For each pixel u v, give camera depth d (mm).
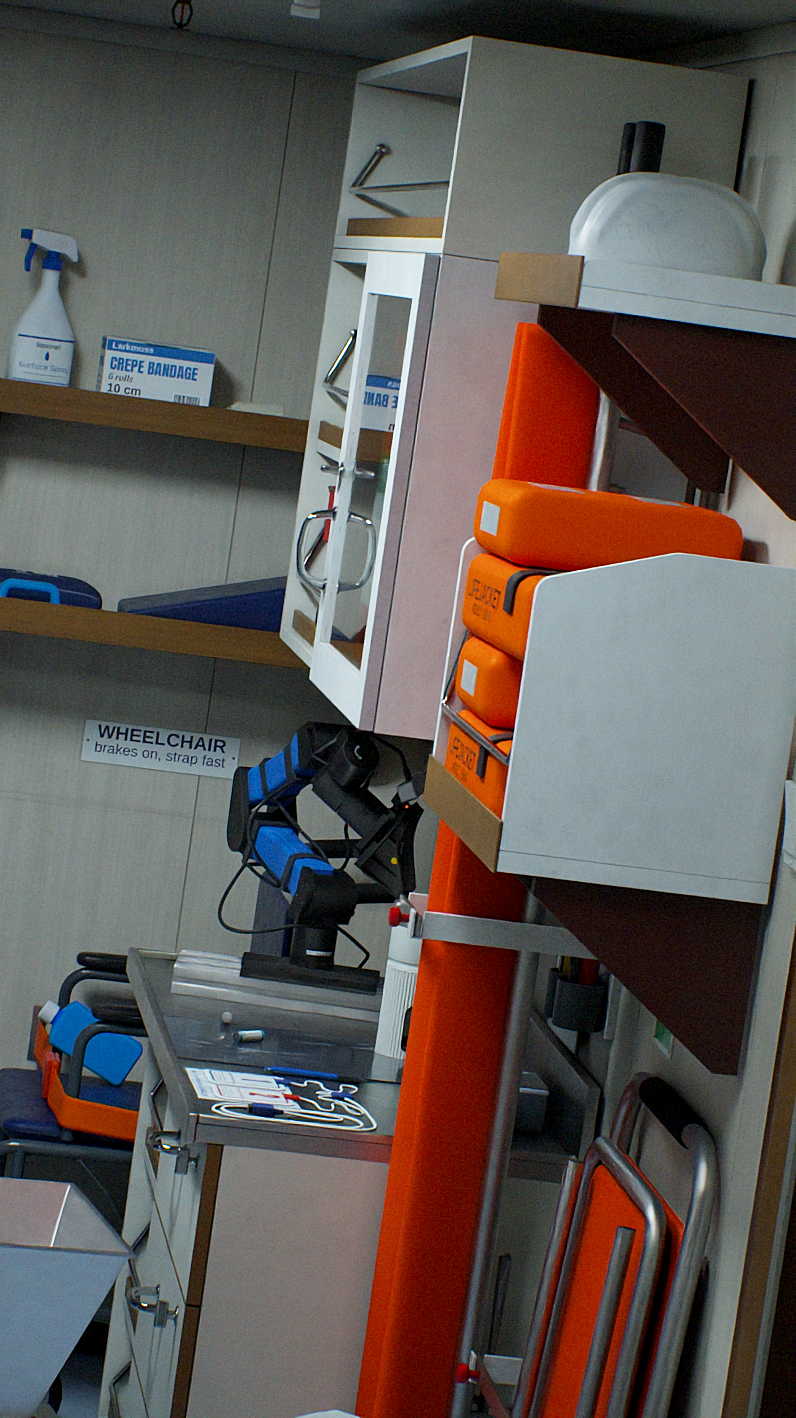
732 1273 4423
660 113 5070
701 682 4408
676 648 4401
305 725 6119
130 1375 5742
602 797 4409
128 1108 6691
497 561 4769
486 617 4724
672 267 4666
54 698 6986
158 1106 6334
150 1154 6226
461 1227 5054
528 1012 5025
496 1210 5043
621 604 4388
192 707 7016
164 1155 5662
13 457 6933
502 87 5043
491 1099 5050
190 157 6913
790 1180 4242
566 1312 4891
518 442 4953
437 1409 5079
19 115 6871
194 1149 5289
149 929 7049
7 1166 7064
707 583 4397
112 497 6960
